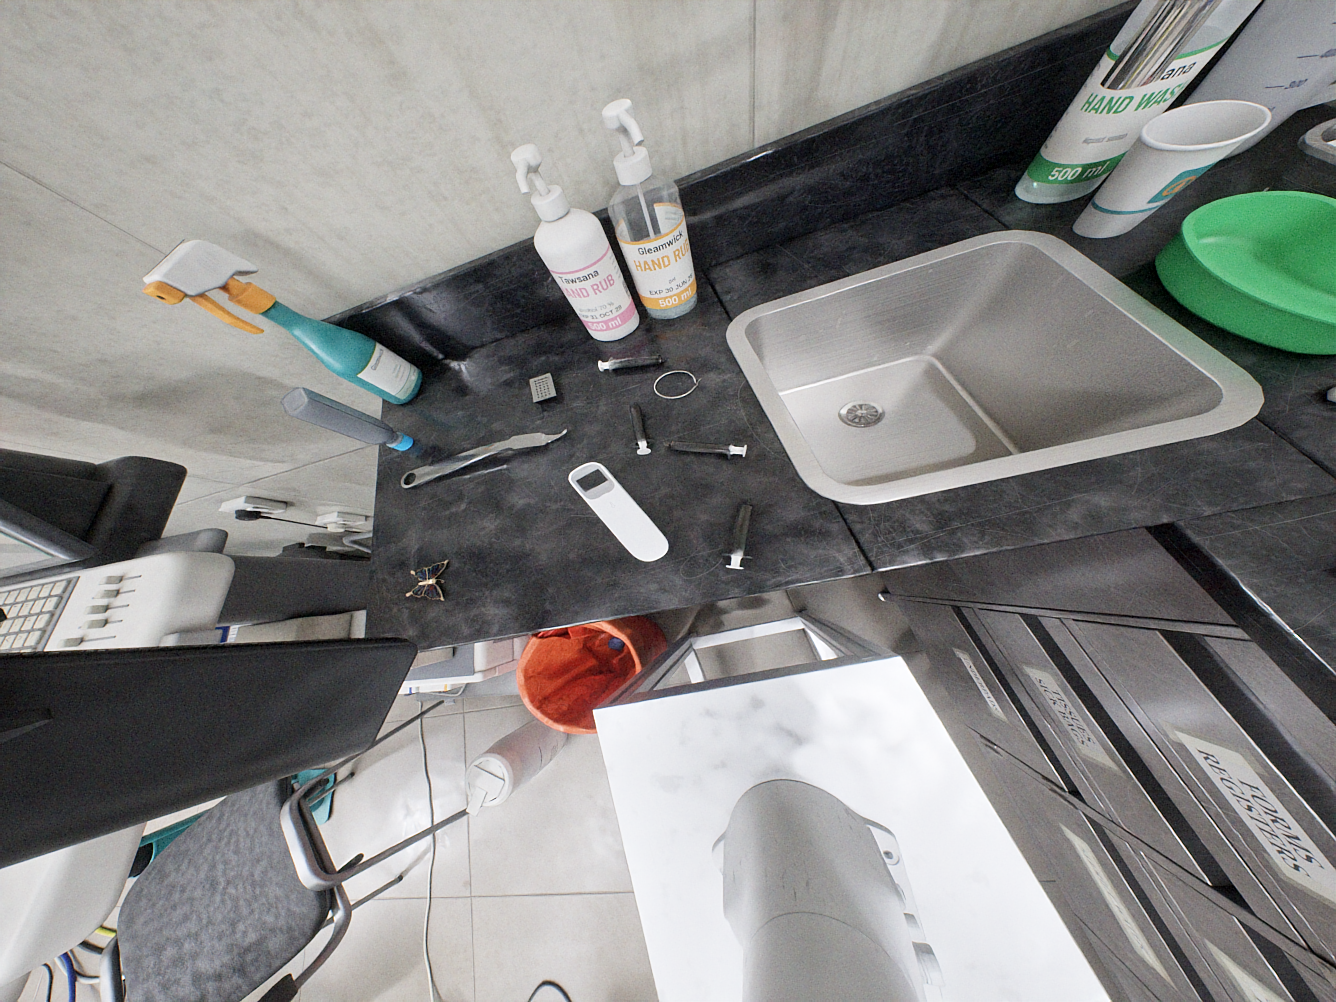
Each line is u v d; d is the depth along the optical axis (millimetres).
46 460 456
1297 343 247
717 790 381
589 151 322
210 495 805
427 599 367
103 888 283
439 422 463
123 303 378
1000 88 316
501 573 356
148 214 311
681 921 350
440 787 1101
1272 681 252
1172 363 277
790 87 304
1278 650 228
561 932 898
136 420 543
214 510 881
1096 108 287
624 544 307
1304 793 263
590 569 333
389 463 458
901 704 369
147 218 313
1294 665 224
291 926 635
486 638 334
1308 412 242
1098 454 260
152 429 568
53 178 279
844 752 366
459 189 332
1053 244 331
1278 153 313
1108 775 434
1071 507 256
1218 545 243
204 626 367
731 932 339
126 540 461
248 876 685
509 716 1127
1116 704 384
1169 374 281
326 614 669
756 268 421
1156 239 313
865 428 487
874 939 225
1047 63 305
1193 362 267
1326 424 237
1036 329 361
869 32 280
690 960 339
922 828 332
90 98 245
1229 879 358
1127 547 312
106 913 284
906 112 321
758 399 351
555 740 997
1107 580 341
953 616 641
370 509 1051
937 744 351
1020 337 379
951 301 415
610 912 888
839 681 389
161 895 714
